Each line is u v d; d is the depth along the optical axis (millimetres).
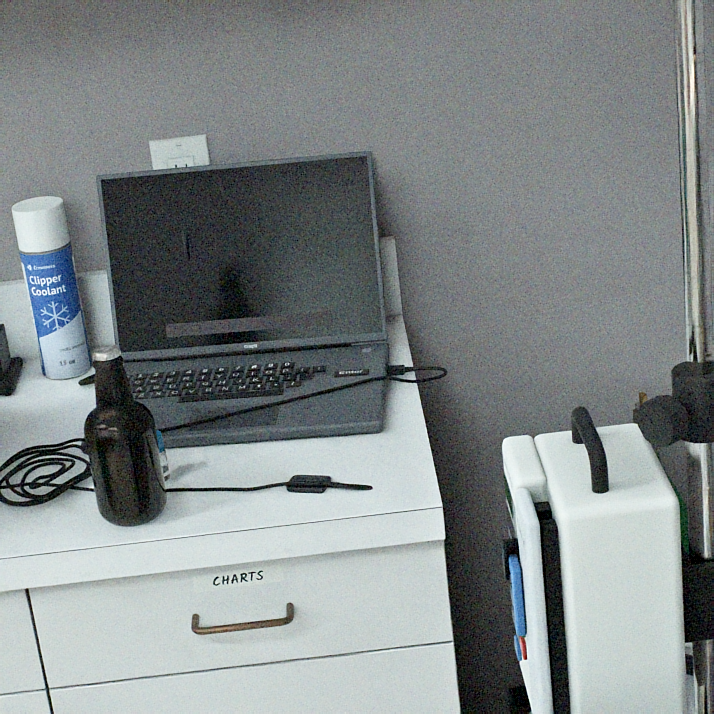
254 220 2010
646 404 1152
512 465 1207
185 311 2034
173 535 1659
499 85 2066
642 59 2063
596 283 2167
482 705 2395
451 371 2203
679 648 1177
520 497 1167
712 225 2146
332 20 2027
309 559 1696
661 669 1181
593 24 2044
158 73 2041
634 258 2157
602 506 1136
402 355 2026
